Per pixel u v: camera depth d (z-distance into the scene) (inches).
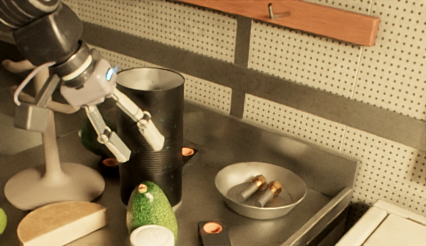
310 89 33.11
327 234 33.41
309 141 35.09
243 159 38.28
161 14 37.31
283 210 31.56
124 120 28.46
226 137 38.26
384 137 31.72
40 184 32.23
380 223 30.74
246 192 32.96
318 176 35.21
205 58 36.69
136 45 39.82
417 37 28.09
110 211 31.64
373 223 30.17
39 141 41.06
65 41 18.84
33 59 19.38
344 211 34.67
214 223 30.30
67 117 42.51
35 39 18.79
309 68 32.65
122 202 32.20
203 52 36.74
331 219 32.85
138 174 30.03
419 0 27.16
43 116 18.88
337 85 32.10
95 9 40.76
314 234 31.09
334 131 33.67
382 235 29.18
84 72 20.25
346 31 29.27
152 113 27.85
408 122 30.41
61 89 20.95
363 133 32.56
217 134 38.62
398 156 31.91
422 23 27.61
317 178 35.33
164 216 26.18
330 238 34.36
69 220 28.45
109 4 39.69
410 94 29.75
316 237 31.67
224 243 28.72
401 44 28.76
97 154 36.02
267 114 36.04
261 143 36.69
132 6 38.49
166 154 29.65
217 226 30.27
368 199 34.50
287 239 28.76
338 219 34.20
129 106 21.91
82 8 41.52
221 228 29.95
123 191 31.51
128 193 31.17
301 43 32.18
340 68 31.48
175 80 30.09
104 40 41.52
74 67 19.84
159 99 27.50
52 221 28.24
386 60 29.65
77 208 29.62
